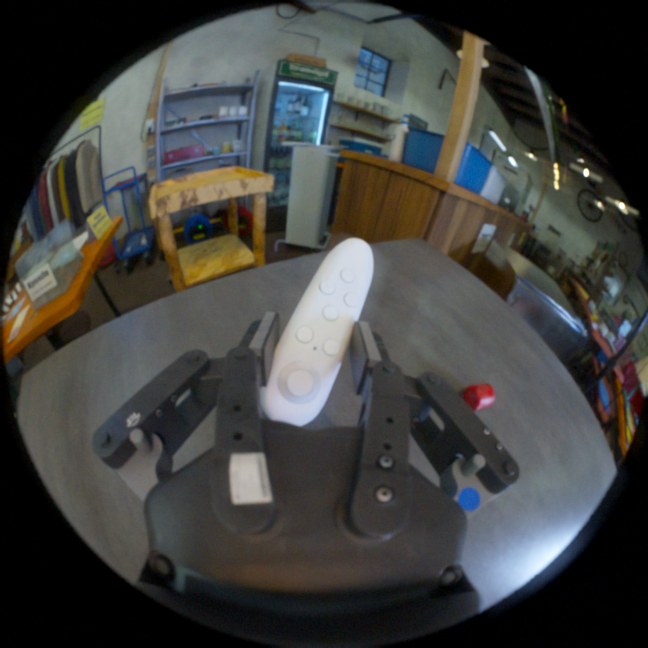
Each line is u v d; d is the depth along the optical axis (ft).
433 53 3.624
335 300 0.412
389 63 4.904
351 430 0.195
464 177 2.099
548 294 2.138
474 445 0.171
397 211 2.661
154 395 0.175
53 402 0.416
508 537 0.380
